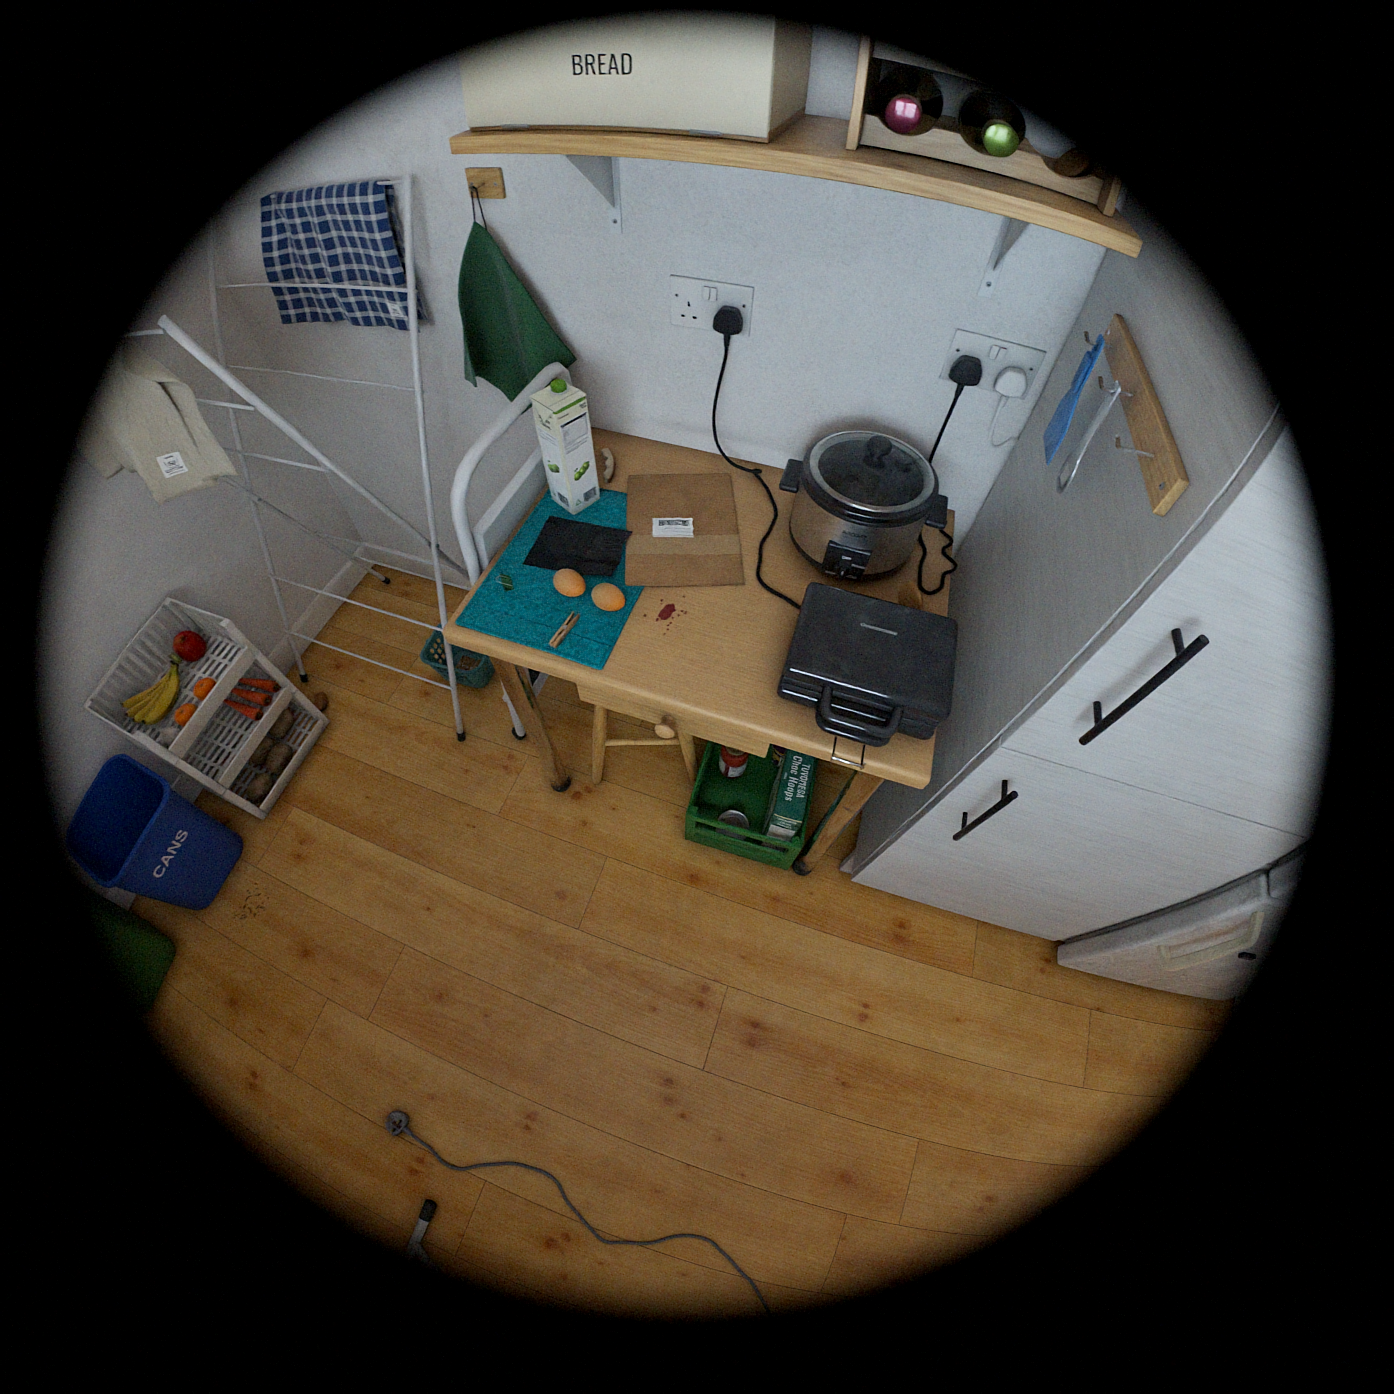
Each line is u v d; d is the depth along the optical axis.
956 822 0.885
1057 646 0.598
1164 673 0.457
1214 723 0.524
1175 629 0.456
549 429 0.932
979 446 0.979
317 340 1.262
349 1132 1.094
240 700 1.482
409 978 1.288
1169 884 0.824
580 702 1.712
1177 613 0.445
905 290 0.819
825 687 0.782
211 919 1.331
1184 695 0.512
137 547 1.185
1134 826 0.725
